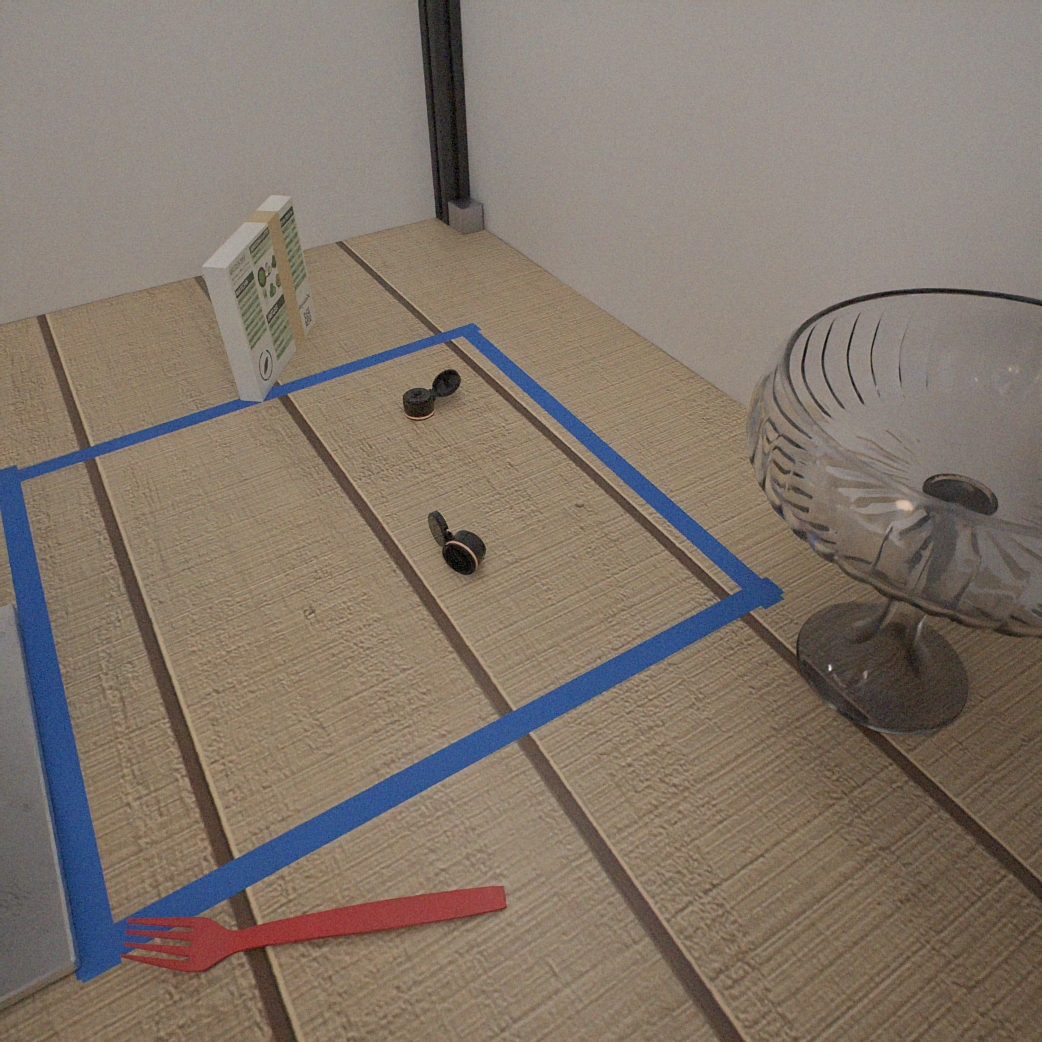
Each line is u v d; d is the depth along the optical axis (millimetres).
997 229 526
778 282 704
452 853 470
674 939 433
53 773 514
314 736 531
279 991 418
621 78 783
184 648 588
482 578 634
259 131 985
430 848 473
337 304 981
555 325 932
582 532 671
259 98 964
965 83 510
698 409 800
